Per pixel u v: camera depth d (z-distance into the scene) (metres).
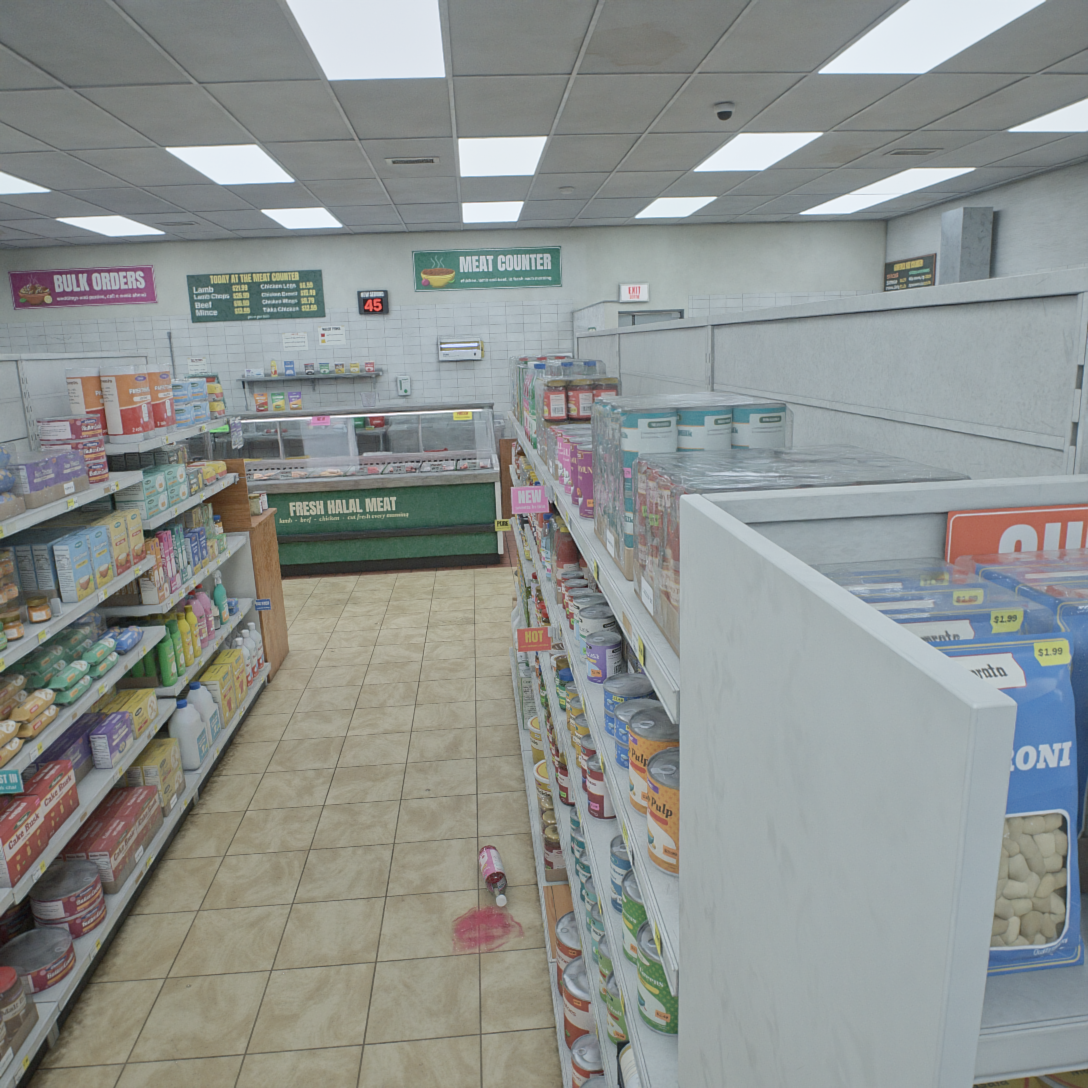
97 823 2.694
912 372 1.029
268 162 5.635
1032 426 0.809
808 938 0.460
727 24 3.486
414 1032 2.169
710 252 9.638
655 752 1.058
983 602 0.590
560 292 9.602
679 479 0.837
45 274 9.091
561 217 8.744
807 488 0.714
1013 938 0.484
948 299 0.926
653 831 0.977
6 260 9.032
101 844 2.575
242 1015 2.242
